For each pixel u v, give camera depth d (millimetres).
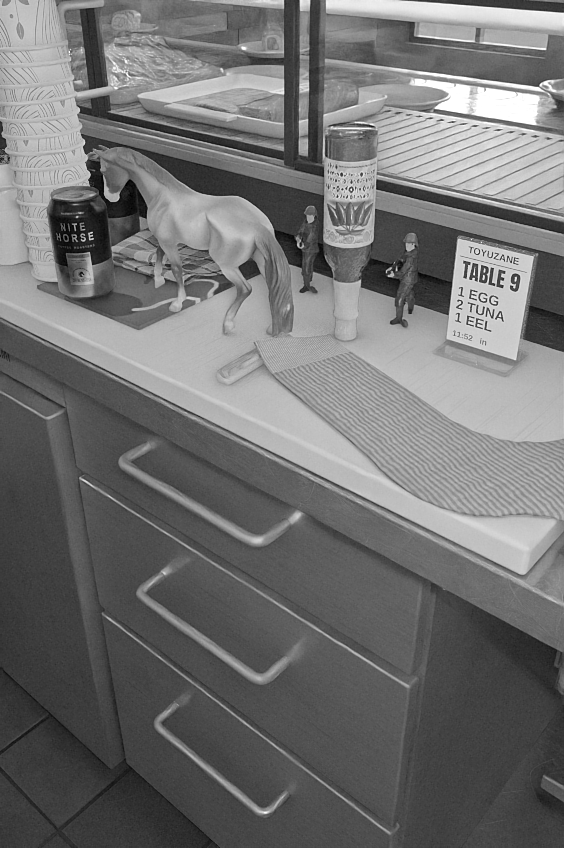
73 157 825
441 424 636
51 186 821
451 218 754
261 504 798
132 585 1063
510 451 605
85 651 1201
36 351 839
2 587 1330
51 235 803
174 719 1149
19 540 1195
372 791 878
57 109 796
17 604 1315
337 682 837
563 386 693
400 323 796
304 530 769
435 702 824
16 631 1374
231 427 675
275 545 811
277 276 700
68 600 1164
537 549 533
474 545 549
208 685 1035
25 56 763
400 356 740
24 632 1349
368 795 887
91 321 803
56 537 1101
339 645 808
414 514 575
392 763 830
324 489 623
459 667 844
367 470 593
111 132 1027
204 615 967
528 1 640
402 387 684
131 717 1255
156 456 892
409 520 584
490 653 915
